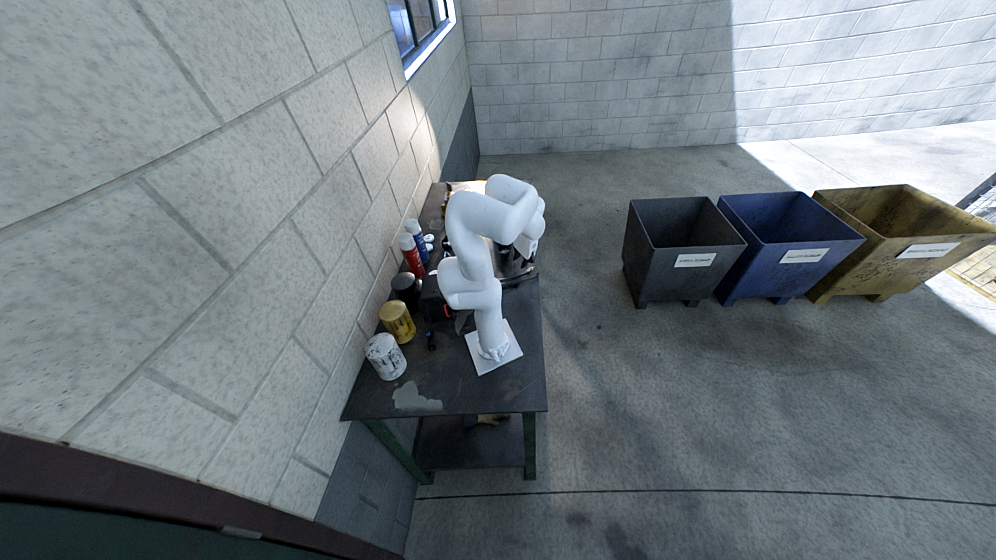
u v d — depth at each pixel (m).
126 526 0.497
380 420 1.180
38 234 0.425
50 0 0.455
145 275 0.513
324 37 0.974
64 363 0.439
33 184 0.424
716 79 3.797
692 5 3.342
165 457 0.537
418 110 1.799
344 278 1.012
